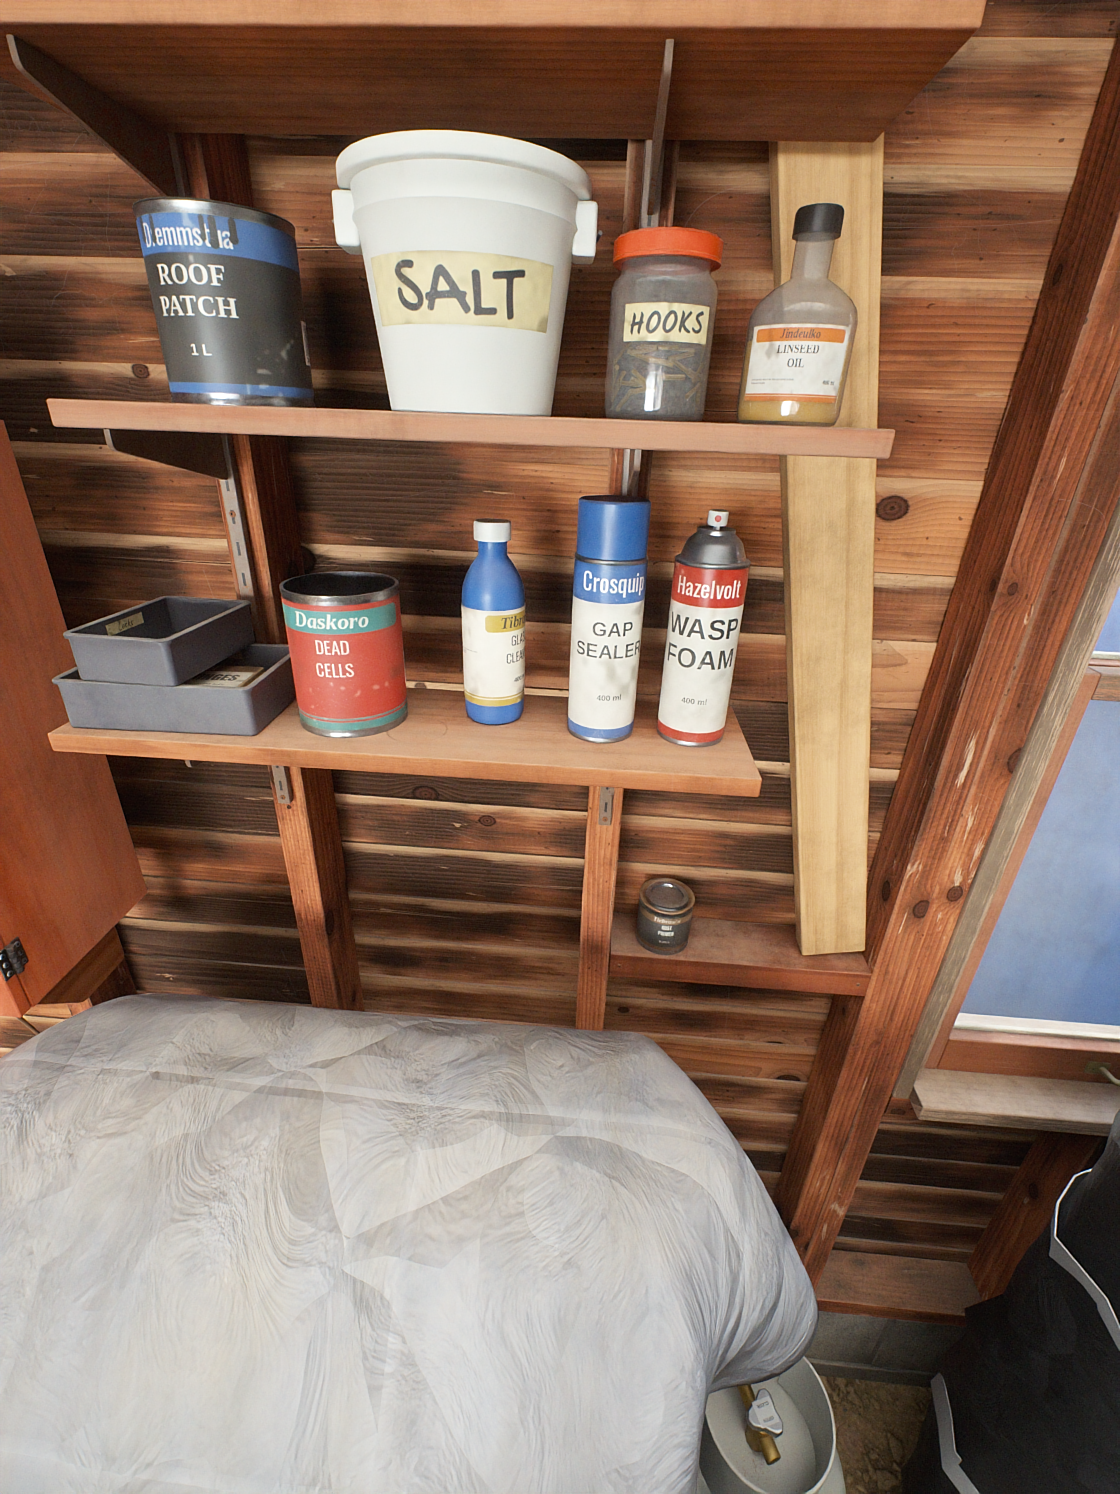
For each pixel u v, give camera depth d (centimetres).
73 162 64.4
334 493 76.4
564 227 45.1
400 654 63.7
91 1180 59.2
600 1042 77.9
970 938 85.6
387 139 39.6
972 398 67.5
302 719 63.7
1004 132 58.7
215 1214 57.5
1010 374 66.6
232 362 50.3
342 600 56.9
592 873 85.4
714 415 70.0
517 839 95.9
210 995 115.4
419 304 44.4
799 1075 113.2
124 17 38.9
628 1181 59.8
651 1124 64.5
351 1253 55.7
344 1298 54.0
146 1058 69.5
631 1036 80.3
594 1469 49.8
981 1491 93.7
